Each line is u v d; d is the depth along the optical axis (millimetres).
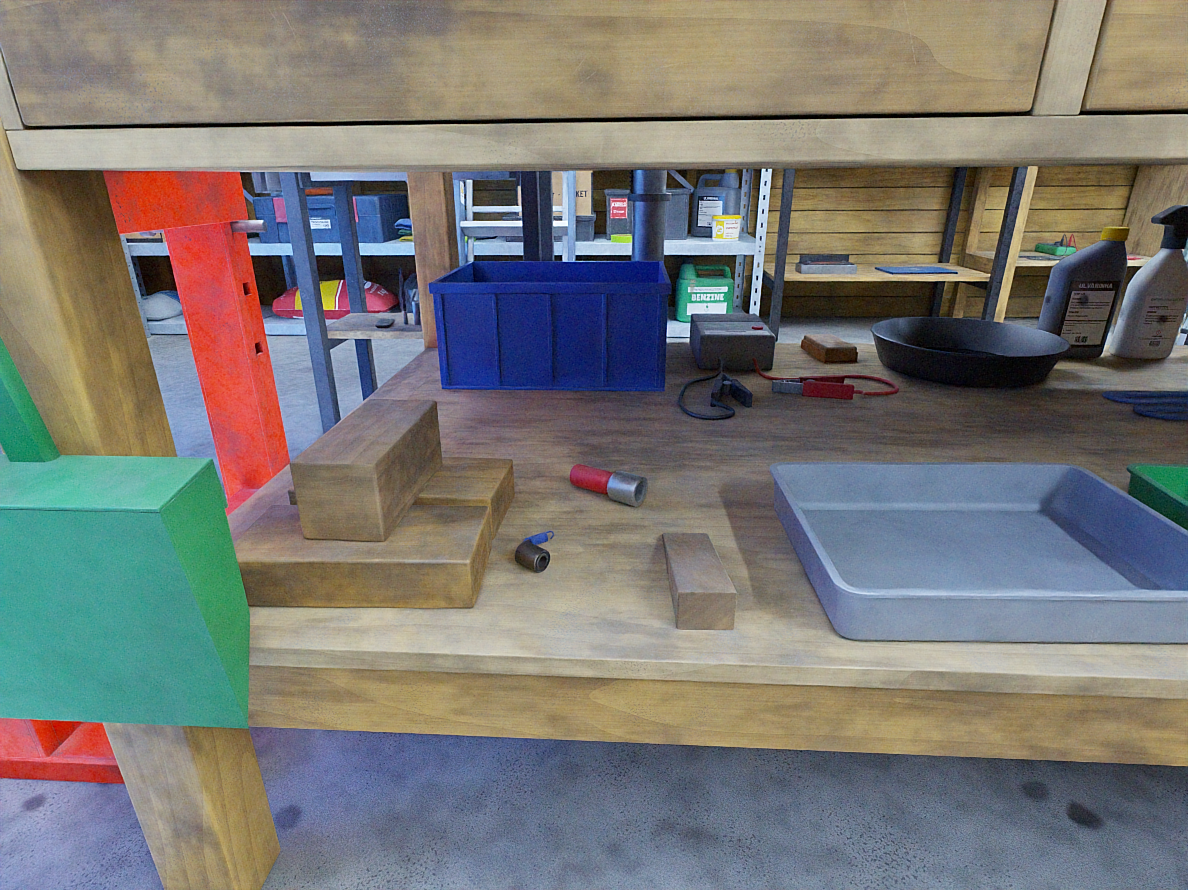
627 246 2621
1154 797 717
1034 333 1173
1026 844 668
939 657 471
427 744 792
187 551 395
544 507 688
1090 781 737
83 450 430
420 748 787
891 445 837
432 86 337
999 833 680
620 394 1041
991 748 491
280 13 329
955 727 486
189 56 339
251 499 711
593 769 757
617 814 704
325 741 798
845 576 559
